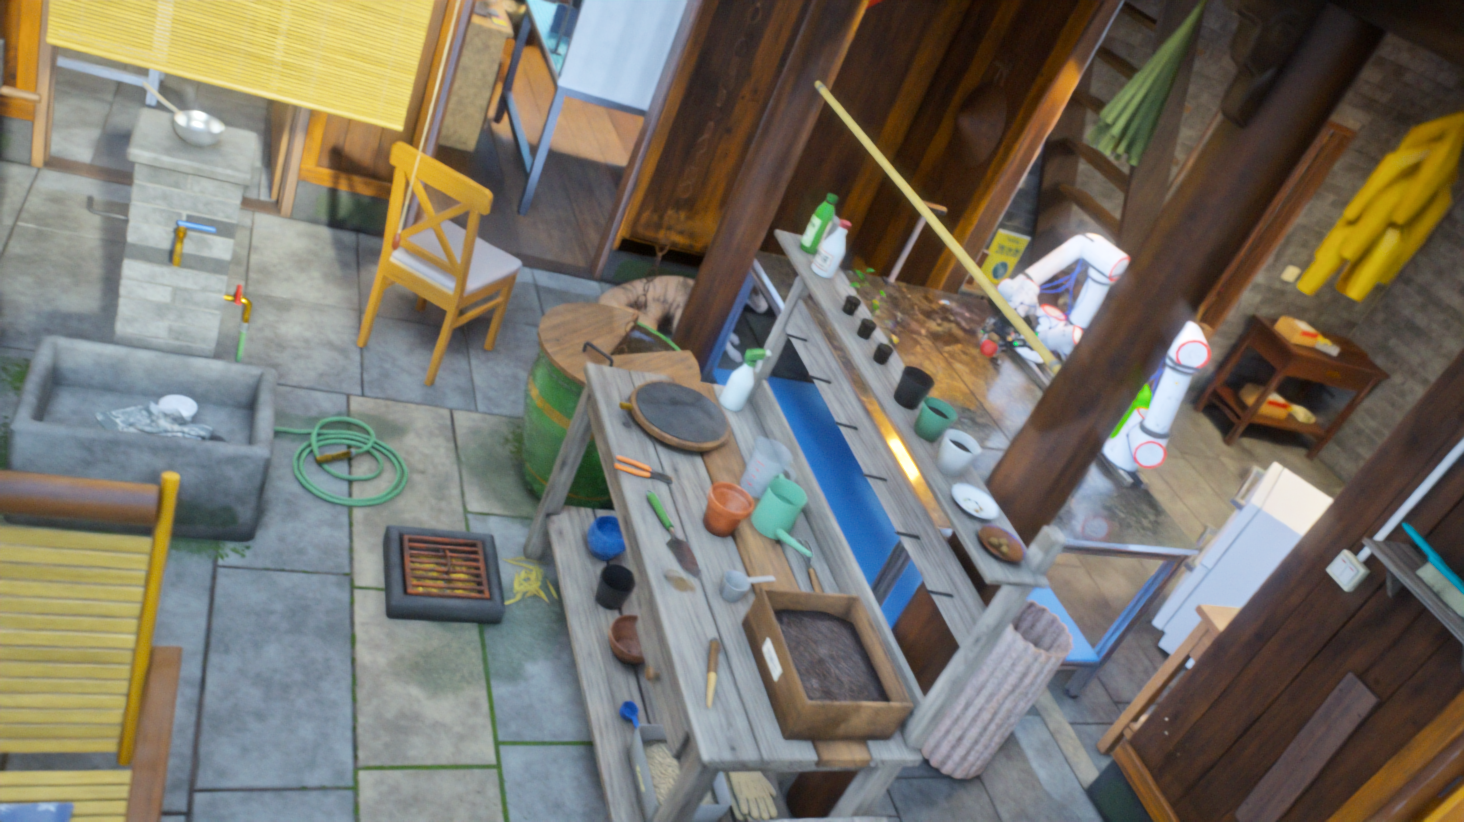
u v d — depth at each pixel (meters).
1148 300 2.296
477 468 4.151
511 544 3.895
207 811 2.714
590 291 5.612
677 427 3.320
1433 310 7.318
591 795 3.188
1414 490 3.129
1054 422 2.473
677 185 5.529
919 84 5.582
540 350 3.846
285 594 3.333
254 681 3.054
